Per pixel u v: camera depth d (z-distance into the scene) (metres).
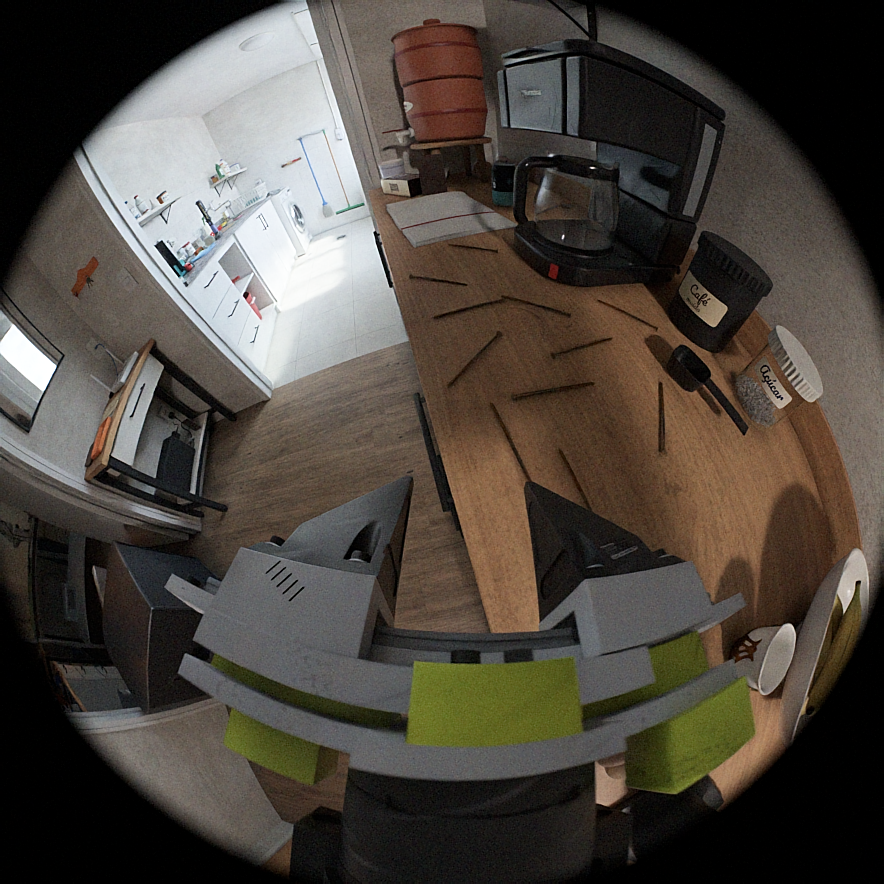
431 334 0.283
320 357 1.588
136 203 0.506
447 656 0.050
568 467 0.199
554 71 0.070
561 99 0.095
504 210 0.443
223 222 1.617
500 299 0.290
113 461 0.551
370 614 0.053
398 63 0.219
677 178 0.134
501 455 0.214
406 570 0.999
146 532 0.890
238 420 1.477
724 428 0.189
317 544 0.069
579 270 0.267
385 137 0.526
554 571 0.077
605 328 0.261
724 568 0.136
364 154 0.581
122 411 0.610
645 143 0.104
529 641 0.057
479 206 0.453
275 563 0.058
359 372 1.476
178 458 1.027
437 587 0.957
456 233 0.389
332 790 0.489
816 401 0.114
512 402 0.234
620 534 0.076
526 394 0.230
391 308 1.702
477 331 0.277
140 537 0.942
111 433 0.544
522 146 0.500
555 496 0.105
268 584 0.053
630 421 0.210
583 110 0.090
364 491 1.166
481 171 0.544
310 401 1.438
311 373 1.537
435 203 0.489
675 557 0.059
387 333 1.589
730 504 0.158
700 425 0.196
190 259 1.118
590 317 0.271
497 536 0.188
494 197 0.439
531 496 0.109
